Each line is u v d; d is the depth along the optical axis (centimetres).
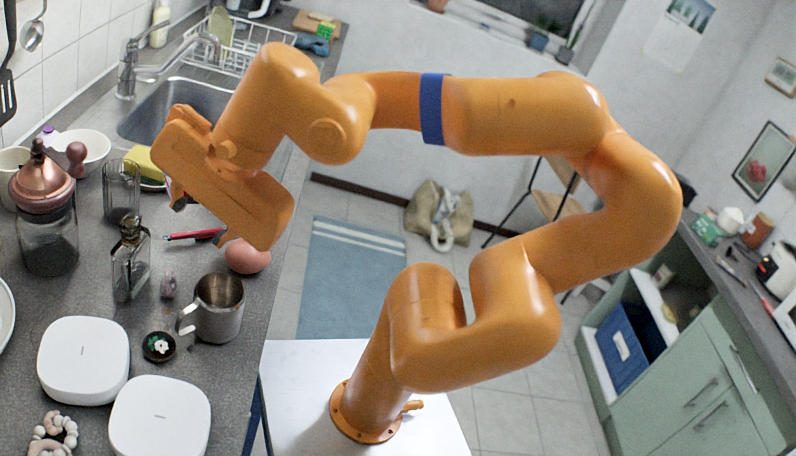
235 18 149.6
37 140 52.2
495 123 47.0
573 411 200.9
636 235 48.4
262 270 80.1
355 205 266.9
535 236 55.5
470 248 273.5
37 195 53.6
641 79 234.7
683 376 157.6
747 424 123.5
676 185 46.1
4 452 41.2
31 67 76.9
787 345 129.0
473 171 269.2
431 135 54.4
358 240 243.3
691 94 238.6
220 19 135.5
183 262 74.8
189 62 129.0
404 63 231.6
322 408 74.0
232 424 57.0
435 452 74.4
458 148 50.5
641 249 49.1
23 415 45.6
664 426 158.2
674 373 162.4
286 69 46.4
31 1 69.0
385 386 64.5
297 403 73.1
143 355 59.4
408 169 268.0
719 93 237.3
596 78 235.3
